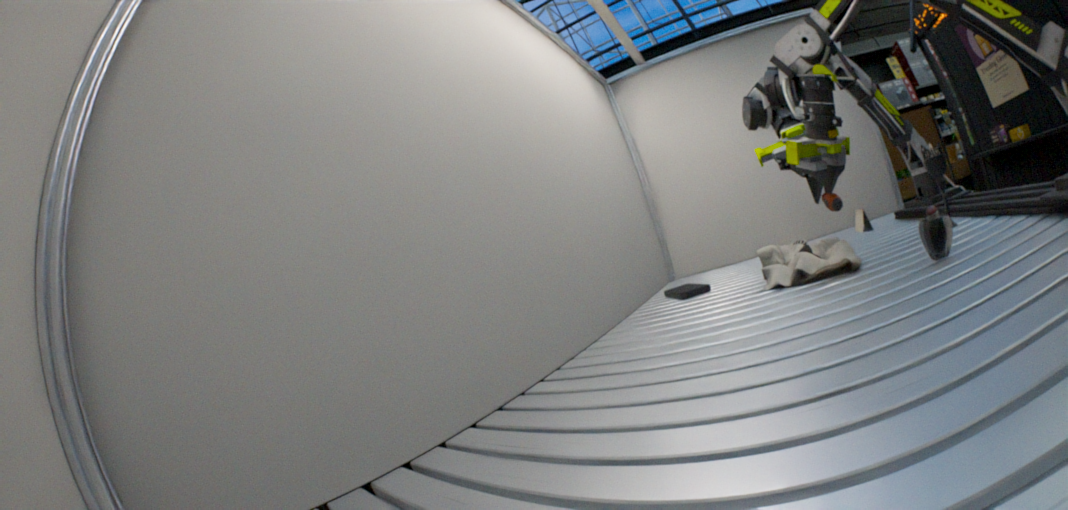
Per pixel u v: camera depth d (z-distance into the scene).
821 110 0.324
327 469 0.175
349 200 0.258
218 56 0.152
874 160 0.676
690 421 0.194
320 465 0.172
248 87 0.181
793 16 0.725
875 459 0.068
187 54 0.124
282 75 0.210
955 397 0.052
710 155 1.026
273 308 0.183
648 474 0.150
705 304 0.552
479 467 0.208
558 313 0.479
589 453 0.195
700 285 0.693
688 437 0.173
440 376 0.289
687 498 0.118
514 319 0.397
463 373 0.312
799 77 0.340
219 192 0.160
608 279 0.661
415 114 0.346
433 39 0.403
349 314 0.234
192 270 0.136
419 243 0.312
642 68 1.095
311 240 0.221
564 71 0.837
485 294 0.369
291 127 0.217
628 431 0.219
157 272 0.112
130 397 0.074
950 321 0.097
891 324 0.162
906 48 1.877
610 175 0.867
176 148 0.128
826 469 0.085
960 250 0.157
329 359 0.209
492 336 0.359
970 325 0.074
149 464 0.068
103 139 0.069
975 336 0.067
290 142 0.216
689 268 1.107
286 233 0.204
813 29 0.273
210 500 0.094
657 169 1.136
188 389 0.113
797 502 0.079
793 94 0.362
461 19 0.479
